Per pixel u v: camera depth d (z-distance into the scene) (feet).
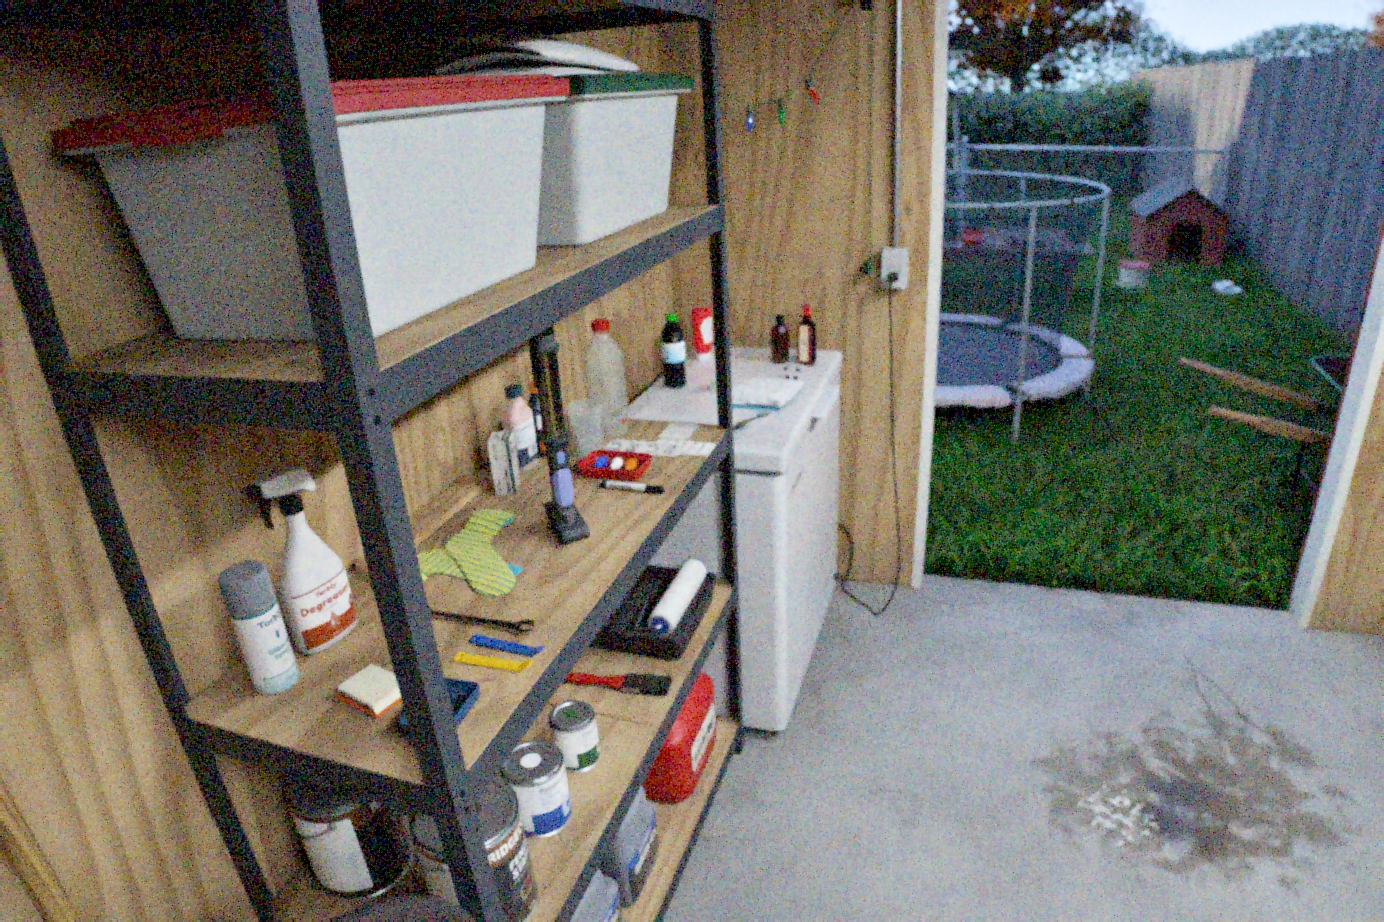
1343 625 8.305
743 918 5.936
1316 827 6.143
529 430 5.724
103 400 2.872
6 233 2.693
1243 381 10.737
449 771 3.076
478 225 3.367
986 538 9.960
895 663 8.542
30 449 2.910
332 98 2.222
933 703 7.943
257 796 4.115
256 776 4.105
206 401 2.694
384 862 4.203
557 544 4.836
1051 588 9.534
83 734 3.180
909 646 8.783
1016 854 6.252
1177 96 33.492
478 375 5.815
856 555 9.849
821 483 8.183
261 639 3.572
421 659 2.867
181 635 3.629
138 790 3.438
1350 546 7.974
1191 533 10.469
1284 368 15.317
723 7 7.886
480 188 3.321
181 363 2.825
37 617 2.977
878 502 9.493
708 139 5.550
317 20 2.130
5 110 2.700
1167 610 8.984
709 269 9.024
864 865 6.294
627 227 4.899
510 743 3.522
